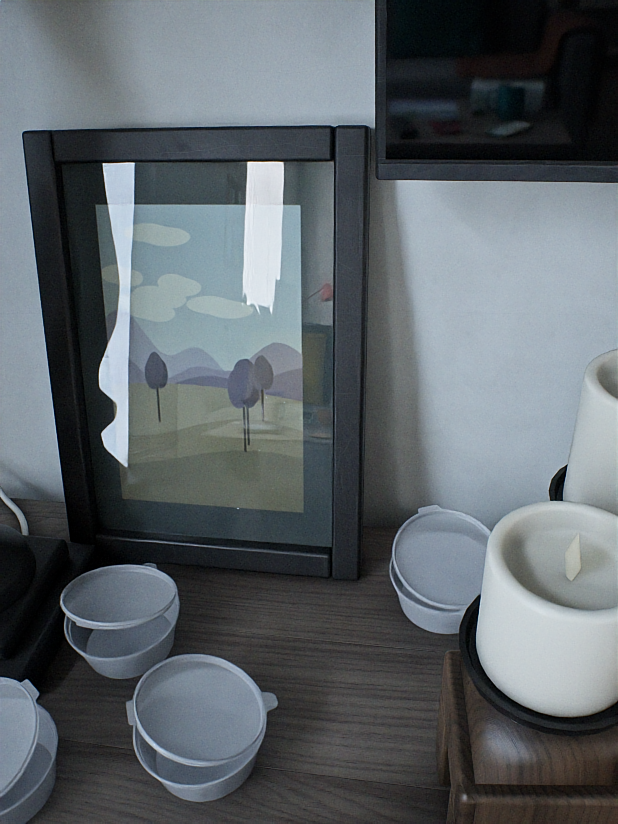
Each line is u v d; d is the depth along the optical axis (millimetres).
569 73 388
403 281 536
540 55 385
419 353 566
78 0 465
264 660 519
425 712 479
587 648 285
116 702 496
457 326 549
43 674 512
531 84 394
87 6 466
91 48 480
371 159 492
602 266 506
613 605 297
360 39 452
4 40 486
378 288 542
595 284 514
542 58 386
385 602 557
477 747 344
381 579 577
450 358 564
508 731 333
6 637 492
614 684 302
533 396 571
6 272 586
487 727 340
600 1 367
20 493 722
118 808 435
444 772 427
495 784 340
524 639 296
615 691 306
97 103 500
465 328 548
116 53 480
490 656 321
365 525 672
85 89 496
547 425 583
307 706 487
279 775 448
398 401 593
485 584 315
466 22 382
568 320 532
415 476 632
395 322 555
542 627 286
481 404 582
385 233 518
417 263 527
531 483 616
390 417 603
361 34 450
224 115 491
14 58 492
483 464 613
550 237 501
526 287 523
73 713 490
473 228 506
